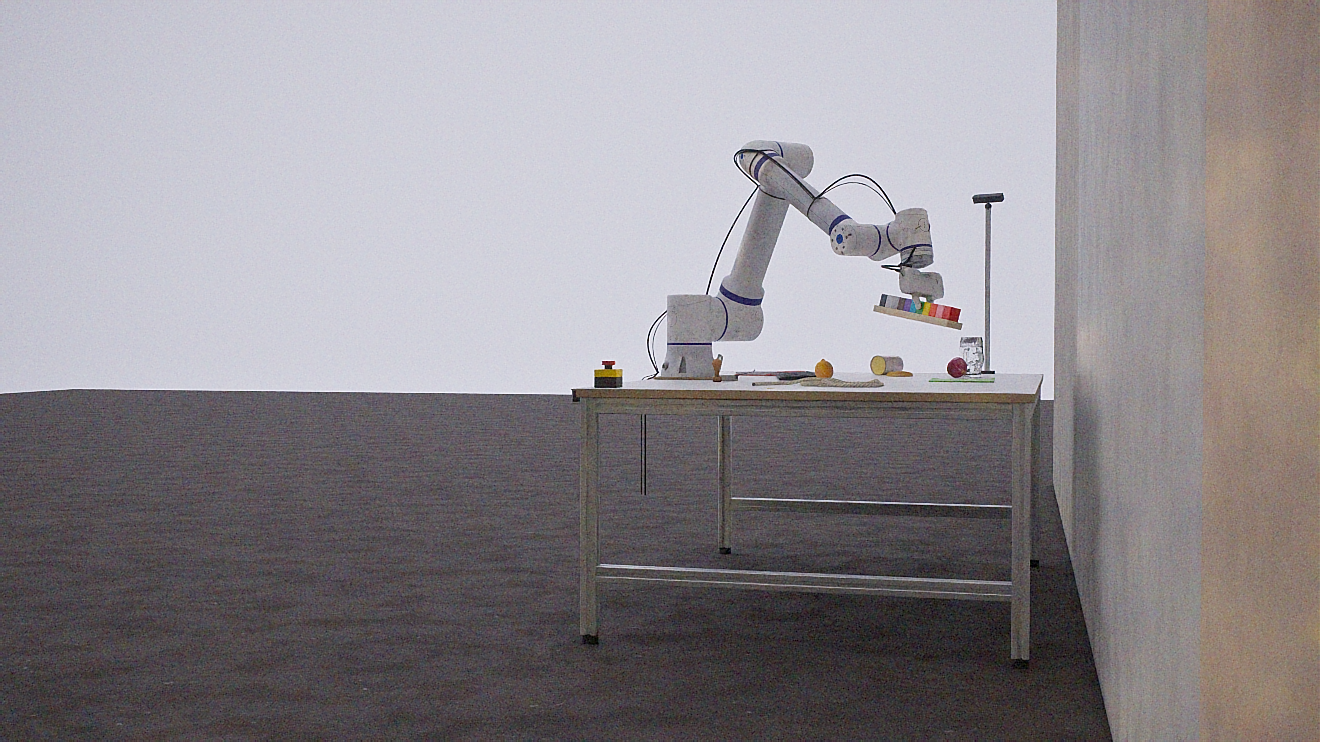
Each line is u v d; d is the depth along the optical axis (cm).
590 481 438.9
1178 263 205.8
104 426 1429.4
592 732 344.0
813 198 473.6
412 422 1494.7
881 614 487.0
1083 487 490.7
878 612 490.5
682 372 517.2
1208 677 170.5
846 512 603.7
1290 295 121.1
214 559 602.5
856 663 415.4
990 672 404.5
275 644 439.9
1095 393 420.5
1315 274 111.0
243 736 340.3
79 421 1506.9
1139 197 272.9
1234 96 153.4
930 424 1468.0
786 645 439.1
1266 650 131.3
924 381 499.4
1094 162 435.4
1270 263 130.8
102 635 452.5
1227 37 158.9
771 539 661.4
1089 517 449.1
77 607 498.0
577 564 590.5
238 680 394.6
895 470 986.7
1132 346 286.8
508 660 418.9
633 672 404.3
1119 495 319.7
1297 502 117.4
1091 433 441.1
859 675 400.9
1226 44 159.6
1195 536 183.9
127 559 602.2
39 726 348.5
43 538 662.5
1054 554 617.4
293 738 338.7
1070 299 624.5
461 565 587.8
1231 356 154.2
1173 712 207.6
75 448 1164.5
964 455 1105.1
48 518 732.7
